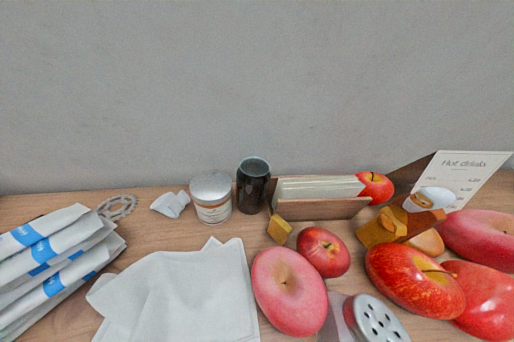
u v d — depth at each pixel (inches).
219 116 10.76
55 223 7.68
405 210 9.03
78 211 8.47
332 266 8.32
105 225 9.54
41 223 7.72
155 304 7.82
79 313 8.20
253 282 7.71
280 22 8.03
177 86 9.25
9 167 11.67
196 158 12.99
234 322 8.01
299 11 7.90
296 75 9.69
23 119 9.74
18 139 10.46
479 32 9.96
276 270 7.37
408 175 14.91
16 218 11.71
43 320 8.11
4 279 6.60
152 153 12.12
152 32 7.72
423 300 7.63
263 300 7.09
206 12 7.48
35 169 11.97
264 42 8.43
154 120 10.42
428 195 7.80
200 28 7.78
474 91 12.45
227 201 10.78
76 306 8.38
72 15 7.28
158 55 8.26
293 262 7.31
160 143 11.62
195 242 10.76
